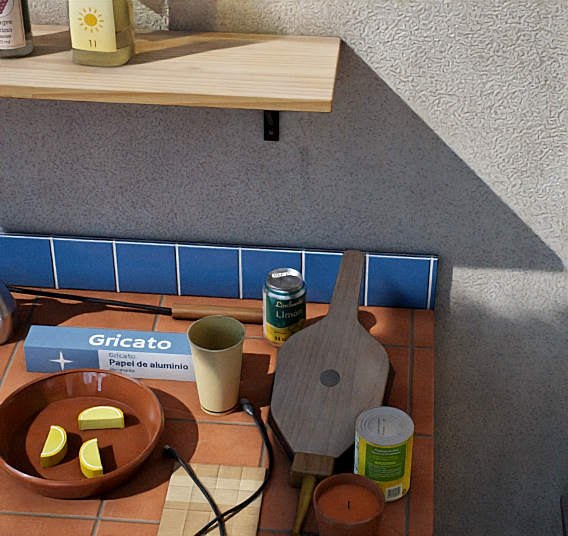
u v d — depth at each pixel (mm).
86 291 2149
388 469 1723
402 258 2056
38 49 1834
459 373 2191
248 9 1861
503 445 2270
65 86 1743
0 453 1789
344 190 2013
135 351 1940
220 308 2072
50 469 1797
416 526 1720
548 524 2364
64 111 1982
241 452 1835
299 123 1955
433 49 1869
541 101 1898
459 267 2073
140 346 1950
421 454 1832
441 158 1966
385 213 2029
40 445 1836
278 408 1827
